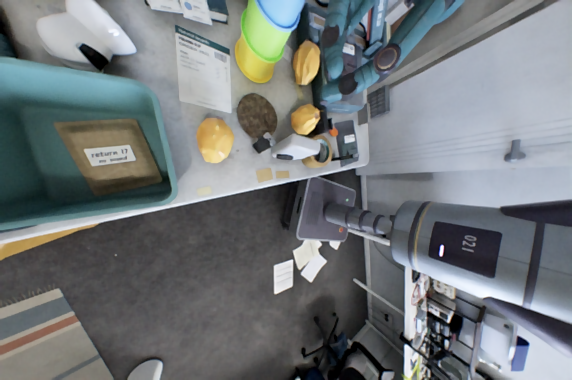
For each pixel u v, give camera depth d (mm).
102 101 212
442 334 1262
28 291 645
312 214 1092
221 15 295
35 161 204
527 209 418
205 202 968
